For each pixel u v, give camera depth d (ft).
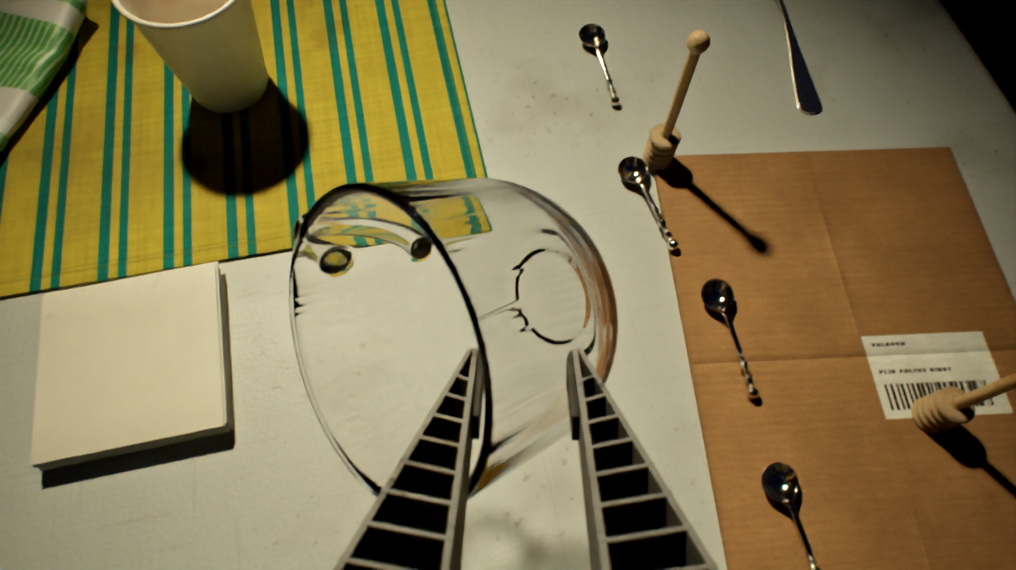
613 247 1.405
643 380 1.281
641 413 1.253
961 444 1.226
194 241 1.380
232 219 1.405
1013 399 1.265
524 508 1.176
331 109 1.535
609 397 0.577
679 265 1.373
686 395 1.270
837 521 1.163
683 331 1.321
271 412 1.239
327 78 1.574
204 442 1.213
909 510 1.174
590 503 0.476
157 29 1.237
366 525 0.443
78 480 1.180
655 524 0.473
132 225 1.393
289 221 1.406
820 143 1.533
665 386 1.277
